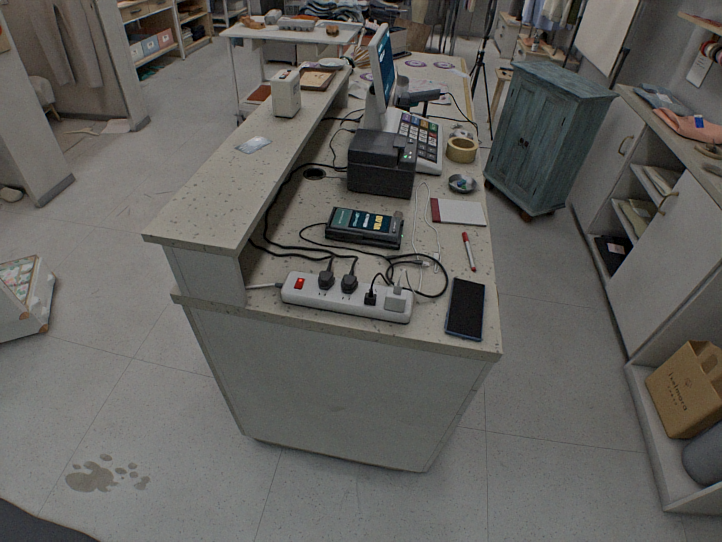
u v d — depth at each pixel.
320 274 0.782
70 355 1.645
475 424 1.530
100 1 2.525
